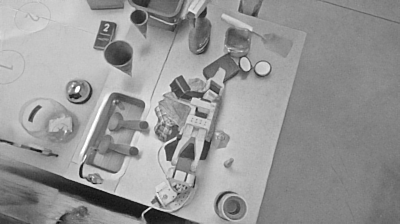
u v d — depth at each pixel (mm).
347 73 1894
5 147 889
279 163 1742
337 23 1983
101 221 510
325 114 1823
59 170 875
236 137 860
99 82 946
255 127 869
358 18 1996
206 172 834
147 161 838
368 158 1760
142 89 891
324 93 1857
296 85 1867
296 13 1996
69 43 978
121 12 1011
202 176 831
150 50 923
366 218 1675
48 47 973
